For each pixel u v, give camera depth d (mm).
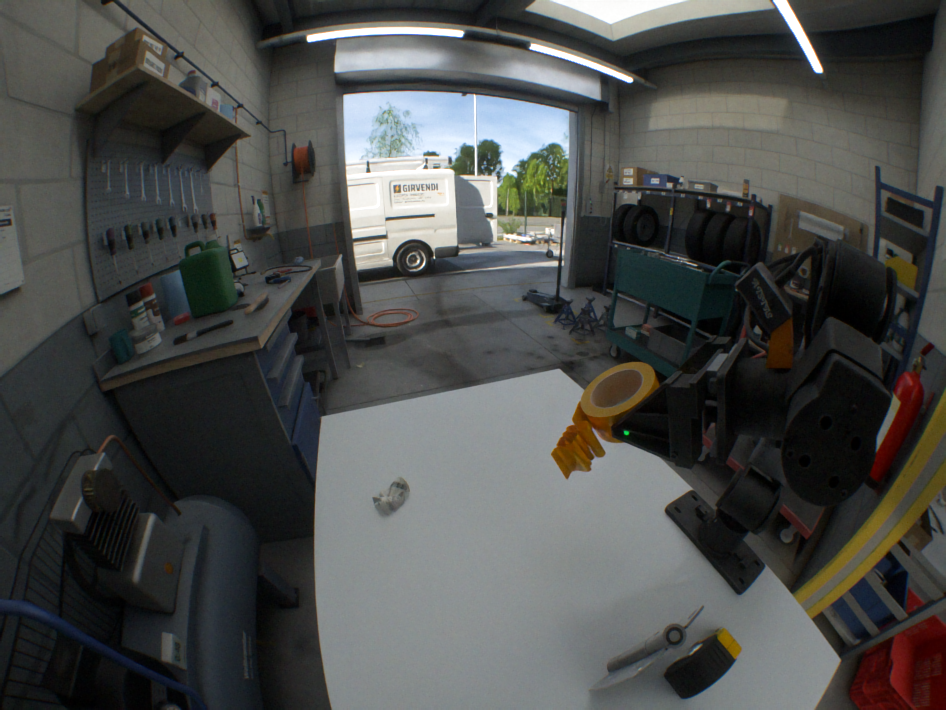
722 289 1605
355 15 1446
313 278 1834
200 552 484
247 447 825
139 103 289
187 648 263
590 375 2230
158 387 621
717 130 2114
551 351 2586
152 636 234
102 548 211
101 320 474
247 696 304
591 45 2192
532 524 410
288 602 810
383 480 484
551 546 376
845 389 73
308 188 2738
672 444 198
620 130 3445
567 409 647
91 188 293
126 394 572
